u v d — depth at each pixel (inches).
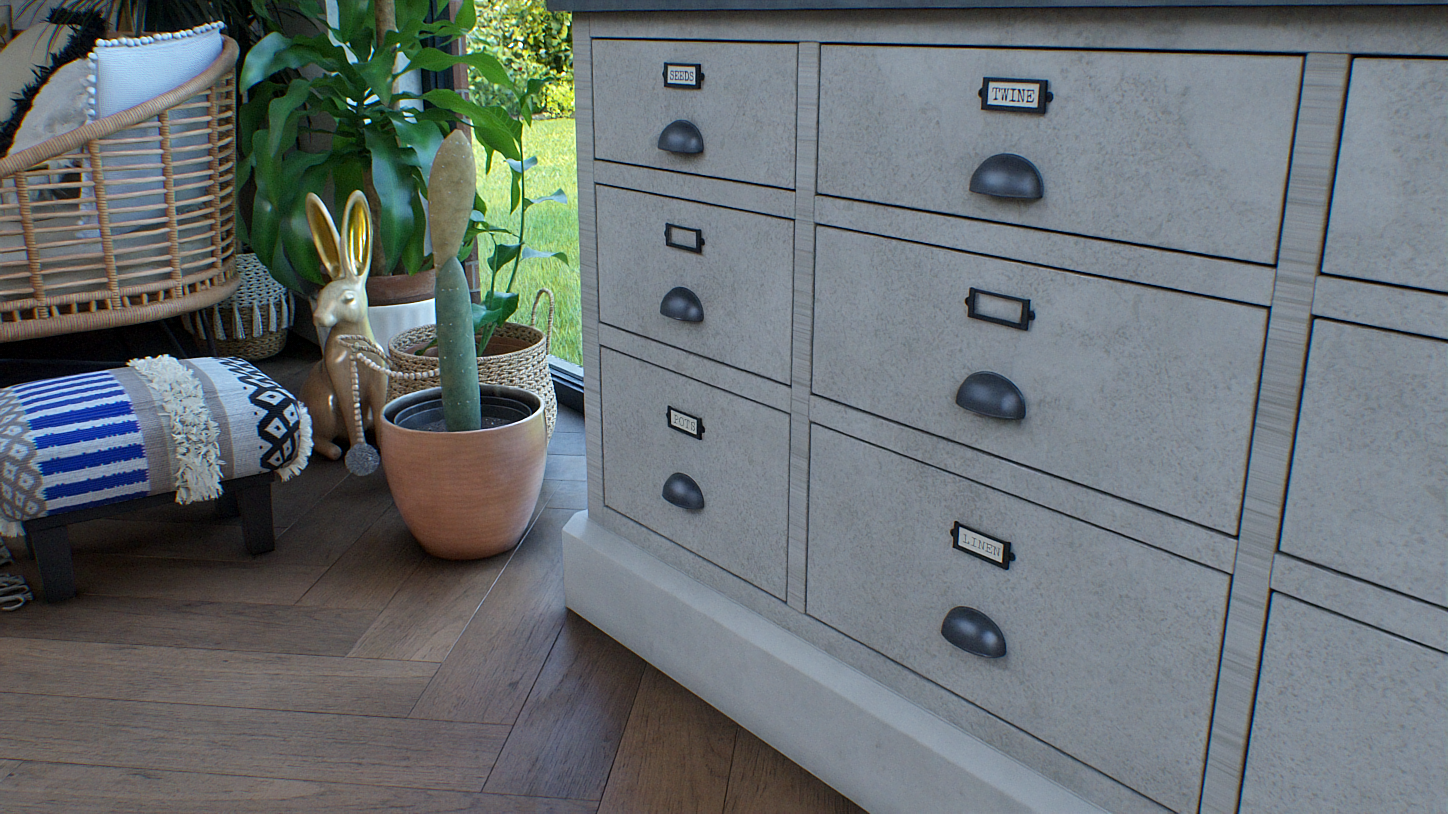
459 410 76.55
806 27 48.72
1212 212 36.66
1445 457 32.72
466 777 55.45
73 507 69.68
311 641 67.56
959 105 43.44
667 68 56.23
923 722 50.18
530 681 63.57
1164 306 38.52
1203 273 37.23
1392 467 33.87
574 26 61.76
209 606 71.53
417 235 95.84
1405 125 31.96
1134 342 39.62
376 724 59.60
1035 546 44.46
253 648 66.77
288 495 88.35
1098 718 43.64
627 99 59.36
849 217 48.81
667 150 55.93
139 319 87.20
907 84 45.17
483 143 109.08
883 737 51.41
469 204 74.16
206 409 73.01
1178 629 40.32
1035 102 40.77
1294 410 35.78
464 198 73.76
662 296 60.13
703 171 55.72
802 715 55.59
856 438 51.16
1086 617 43.23
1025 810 45.74
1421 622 34.00
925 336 46.81
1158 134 37.58
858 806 53.52
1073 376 41.75
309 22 116.20
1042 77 40.50
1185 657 40.31
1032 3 38.93
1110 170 39.13
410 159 102.02
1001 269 43.33
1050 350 42.31
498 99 482.79
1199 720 40.33
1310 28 33.38
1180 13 36.25
